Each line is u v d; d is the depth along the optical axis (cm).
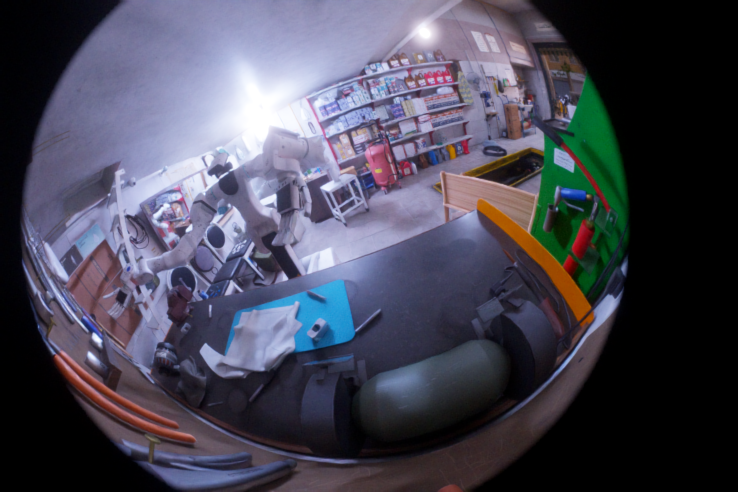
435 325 31.9
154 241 132.9
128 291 41.1
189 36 27.1
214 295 150.0
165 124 83.6
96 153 33.4
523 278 21.2
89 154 27.4
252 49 66.0
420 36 168.7
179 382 34.4
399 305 41.3
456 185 102.3
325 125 285.7
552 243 25.5
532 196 48.1
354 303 48.4
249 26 42.7
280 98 208.2
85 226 50.0
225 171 81.3
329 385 16.7
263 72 106.6
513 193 60.6
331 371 24.5
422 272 45.9
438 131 278.4
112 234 81.7
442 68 202.6
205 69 59.7
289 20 49.7
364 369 23.1
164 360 38.9
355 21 64.7
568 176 13.5
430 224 175.4
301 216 350.4
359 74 232.3
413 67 211.5
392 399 12.9
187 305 81.8
